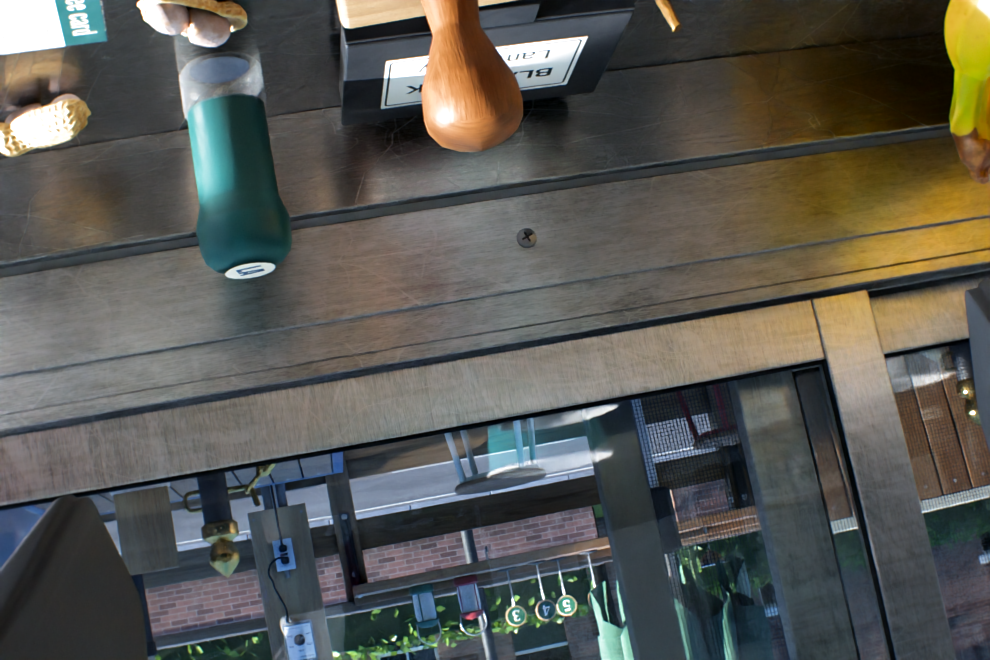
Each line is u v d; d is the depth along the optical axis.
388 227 0.490
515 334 0.489
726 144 0.510
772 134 0.514
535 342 0.508
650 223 0.506
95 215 0.467
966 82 0.429
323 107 0.488
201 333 0.471
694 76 0.514
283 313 0.477
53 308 0.465
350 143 0.487
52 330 0.463
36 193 0.465
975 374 0.093
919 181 0.528
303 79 0.460
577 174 0.498
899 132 0.525
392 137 0.490
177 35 0.405
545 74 0.459
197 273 0.475
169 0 0.365
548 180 0.497
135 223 0.468
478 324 0.490
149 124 0.468
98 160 0.471
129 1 0.377
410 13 0.385
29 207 0.464
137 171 0.473
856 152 0.526
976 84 0.428
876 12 0.501
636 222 0.505
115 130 0.467
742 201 0.514
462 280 0.489
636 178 0.509
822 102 0.520
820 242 0.515
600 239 0.501
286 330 0.478
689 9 0.467
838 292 0.532
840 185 0.522
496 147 0.495
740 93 0.516
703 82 0.514
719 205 0.512
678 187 0.511
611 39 0.441
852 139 0.522
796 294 0.510
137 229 0.468
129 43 0.403
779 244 0.512
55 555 0.092
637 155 0.503
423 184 0.487
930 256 0.524
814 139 0.516
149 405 0.465
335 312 0.480
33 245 0.461
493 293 0.490
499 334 0.488
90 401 0.460
